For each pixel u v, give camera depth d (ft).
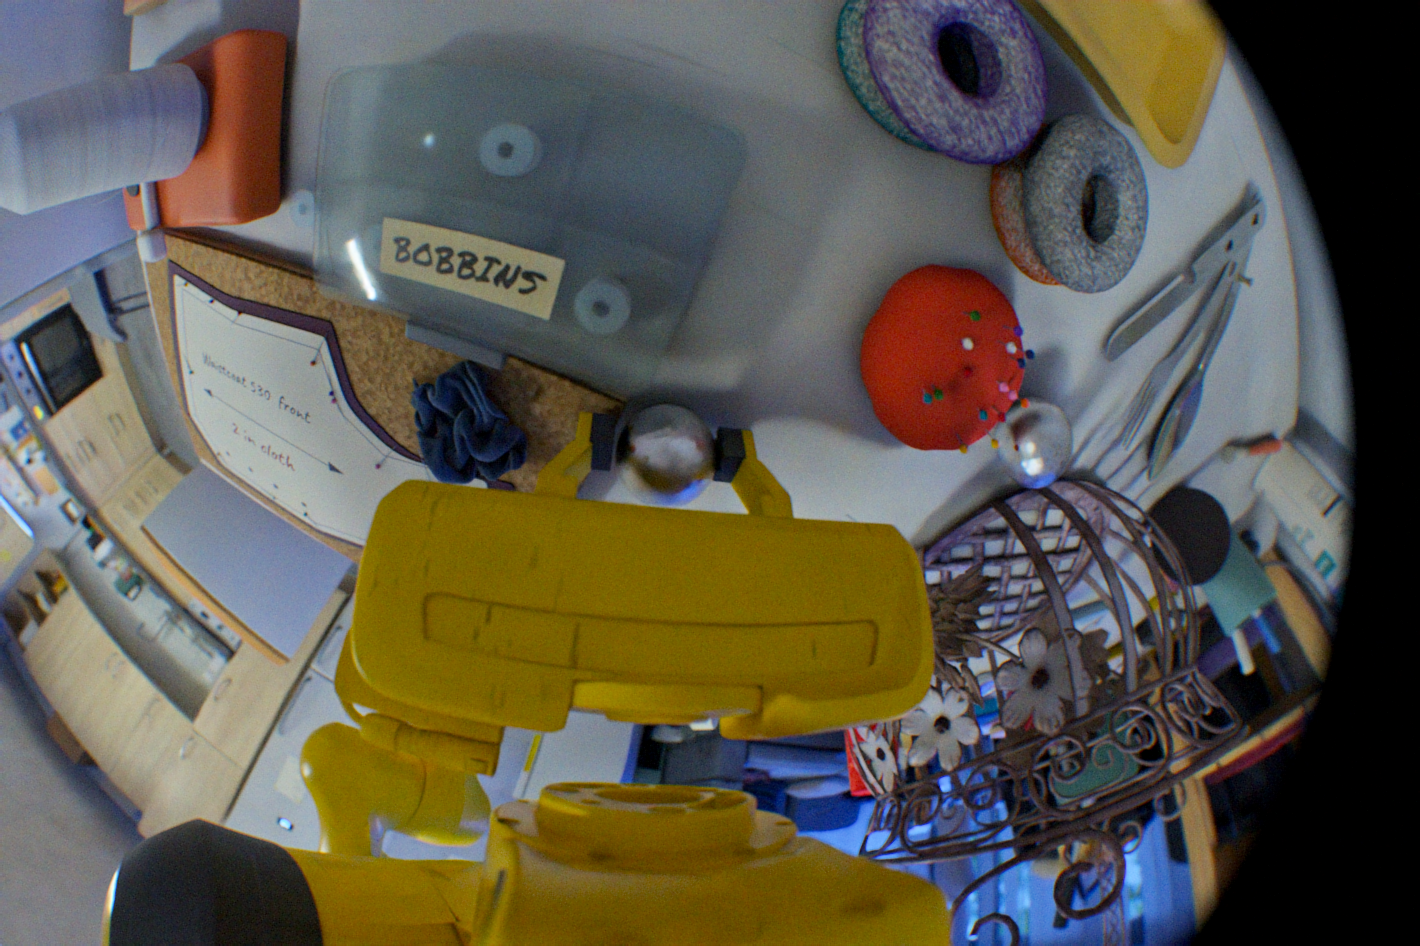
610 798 0.326
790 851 0.166
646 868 0.167
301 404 0.736
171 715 4.261
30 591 3.820
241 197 0.401
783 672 0.322
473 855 5.406
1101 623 0.521
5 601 2.969
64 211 0.359
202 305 0.634
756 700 0.292
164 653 5.588
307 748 0.986
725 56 0.274
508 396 0.604
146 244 0.411
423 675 0.320
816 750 5.835
